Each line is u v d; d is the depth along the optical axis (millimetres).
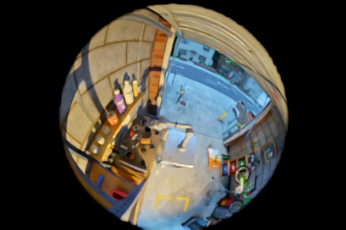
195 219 490
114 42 213
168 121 528
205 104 3398
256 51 119
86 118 259
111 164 569
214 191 1188
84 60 96
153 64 859
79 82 138
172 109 2638
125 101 616
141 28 302
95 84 265
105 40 136
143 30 342
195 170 1544
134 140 854
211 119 2835
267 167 410
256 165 751
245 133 1489
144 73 834
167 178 1320
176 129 2171
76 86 126
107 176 290
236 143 1818
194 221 428
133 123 993
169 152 867
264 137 874
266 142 765
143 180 560
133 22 175
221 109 3569
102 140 339
